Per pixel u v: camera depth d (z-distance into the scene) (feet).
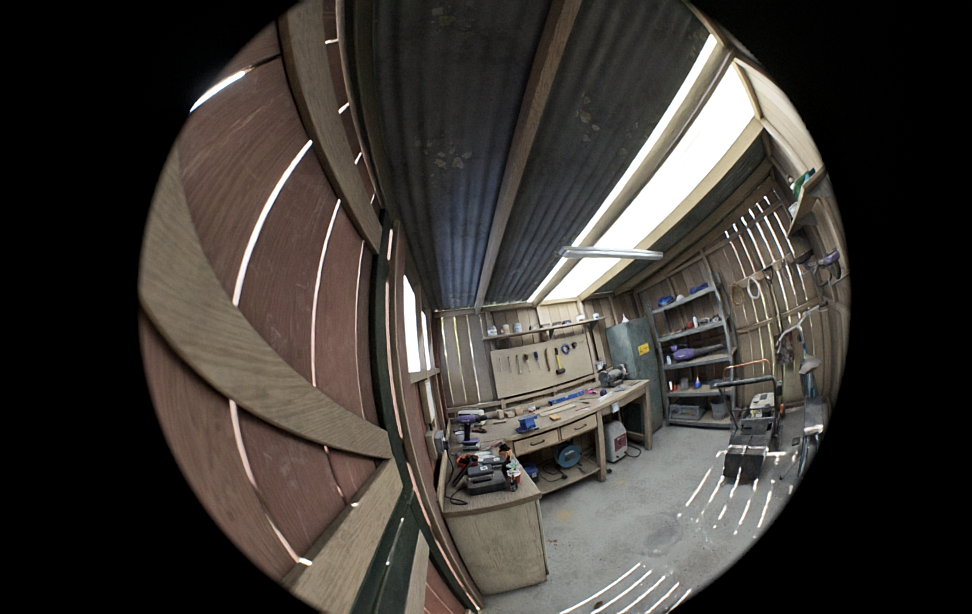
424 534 0.998
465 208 3.065
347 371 1.088
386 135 1.582
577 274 6.393
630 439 5.914
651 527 1.419
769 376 0.868
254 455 0.180
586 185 2.899
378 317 1.712
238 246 0.286
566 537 2.219
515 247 4.368
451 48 0.815
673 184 2.699
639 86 1.049
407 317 3.787
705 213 3.463
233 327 0.244
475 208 3.098
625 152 2.150
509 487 2.098
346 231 1.229
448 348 6.798
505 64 1.058
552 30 0.551
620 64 0.861
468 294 6.335
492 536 1.502
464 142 1.961
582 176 2.692
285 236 0.565
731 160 1.342
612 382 6.398
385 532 0.561
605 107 1.498
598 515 2.642
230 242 0.243
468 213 3.229
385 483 0.925
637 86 1.061
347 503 0.512
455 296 6.403
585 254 3.978
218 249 0.190
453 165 2.283
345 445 0.714
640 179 2.379
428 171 2.243
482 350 6.986
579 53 0.851
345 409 0.851
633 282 7.469
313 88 0.317
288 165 0.464
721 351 4.009
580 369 7.172
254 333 0.340
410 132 1.659
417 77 1.065
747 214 2.560
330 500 0.413
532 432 4.329
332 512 0.368
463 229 3.533
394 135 1.645
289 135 0.382
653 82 0.914
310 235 0.775
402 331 2.220
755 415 1.570
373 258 1.812
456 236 3.729
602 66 0.960
